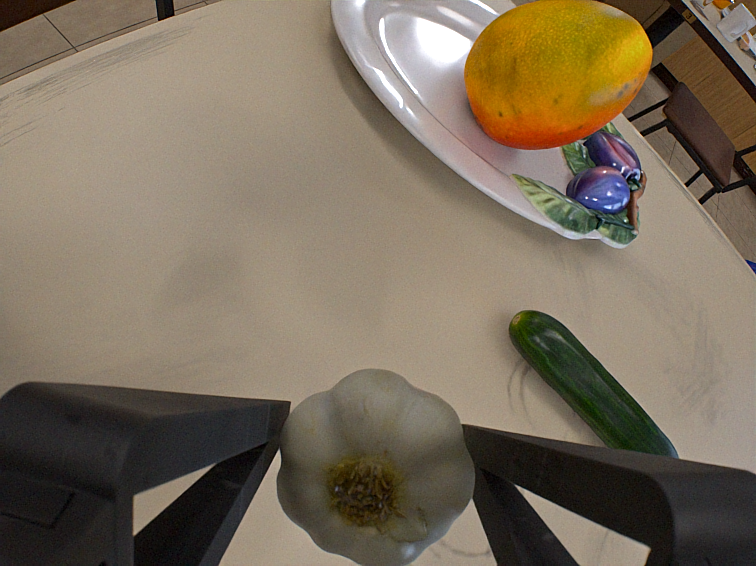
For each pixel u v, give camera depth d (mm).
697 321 418
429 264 295
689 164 2396
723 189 1449
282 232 257
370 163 308
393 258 284
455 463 92
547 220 326
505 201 313
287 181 273
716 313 443
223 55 290
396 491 90
